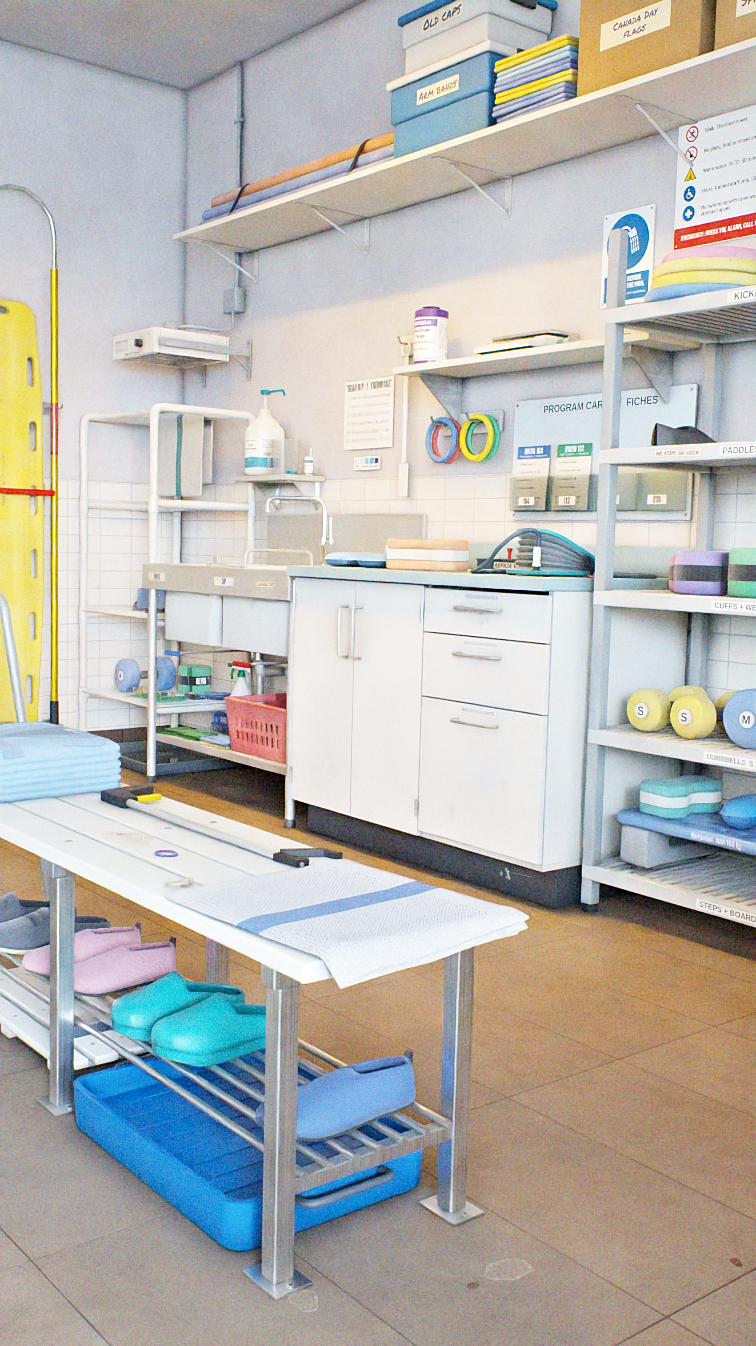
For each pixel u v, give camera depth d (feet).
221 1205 5.824
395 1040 8.385
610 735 11.180
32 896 11.512
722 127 11.889
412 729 12.621
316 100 16.737
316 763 13.901
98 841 7.284
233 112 18.265
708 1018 8.930
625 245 10.942
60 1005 7.193
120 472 19.135
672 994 9.396
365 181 14.382
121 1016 6.917
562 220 13.499
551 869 11.472
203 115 18.887
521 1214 6.234
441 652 12.241
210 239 17.343
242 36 17.094
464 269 14.691
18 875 12.213
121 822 7.737
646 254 12.637
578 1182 6.564
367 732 13.182
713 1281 5.703
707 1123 7.282
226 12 16.332
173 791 16.491
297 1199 5.924
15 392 17.794
